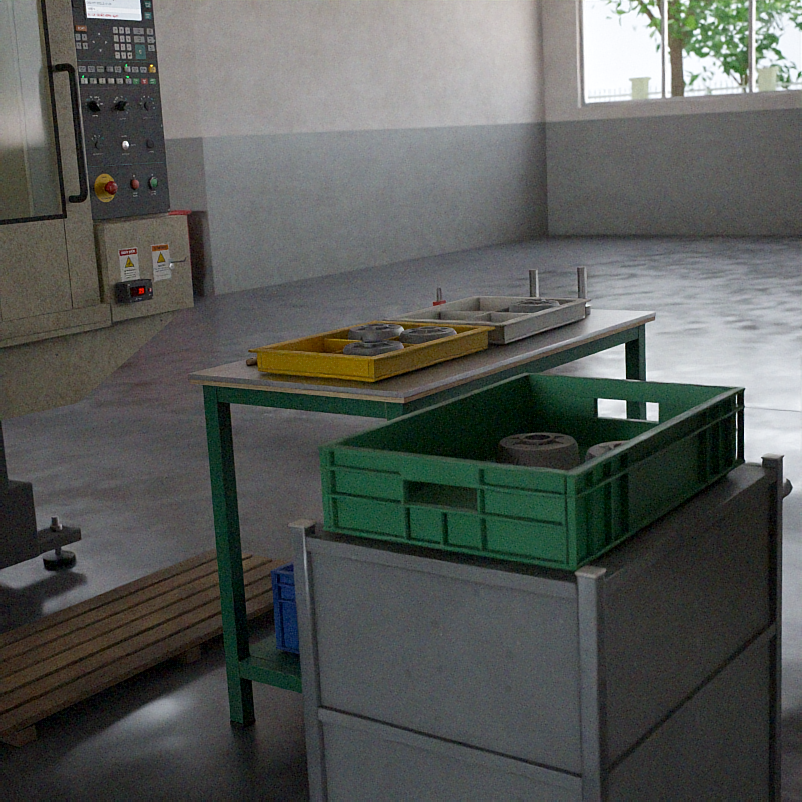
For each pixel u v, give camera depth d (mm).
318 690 1807
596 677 1529
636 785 1667
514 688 1614
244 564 3856
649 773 1698
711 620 1833
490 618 1615
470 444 2024
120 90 3867
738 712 1948
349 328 2920
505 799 1656
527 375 2158
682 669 1762
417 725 1718
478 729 1660
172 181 11396
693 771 1821
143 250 3907
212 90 11153
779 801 2099
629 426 2072
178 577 3770
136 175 3943
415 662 1700
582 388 2107
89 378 3884
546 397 2148
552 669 1576
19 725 2864
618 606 1585
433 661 1682
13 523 3907
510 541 1601
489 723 1648
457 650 1655
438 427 1945
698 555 1777
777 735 2067
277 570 2862
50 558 4120
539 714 1600
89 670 3128
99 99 3805
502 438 2104
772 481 1968
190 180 11269
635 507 1696
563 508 1536
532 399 2164
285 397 2634
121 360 3981
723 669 1861
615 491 1642
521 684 1607
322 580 1768
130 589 3689
